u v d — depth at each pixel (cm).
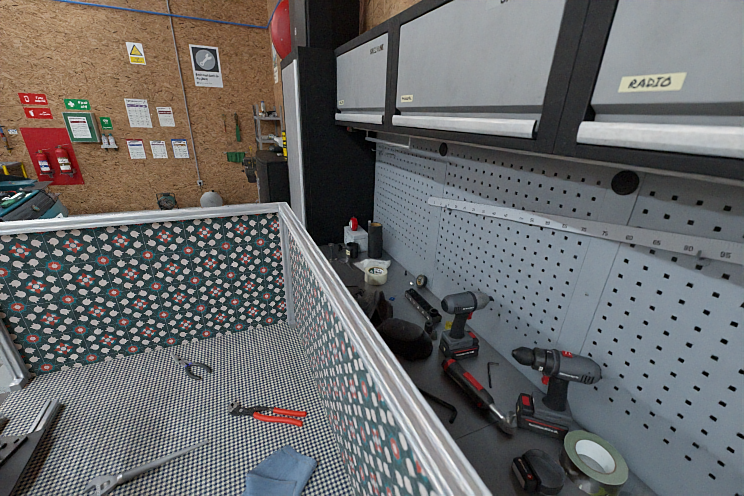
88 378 110.6
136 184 541.0
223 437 92.4
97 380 109.9
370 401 57.8
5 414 96.8
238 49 527.1
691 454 63.2
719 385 58.0
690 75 38.3
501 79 64.6
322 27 162.1
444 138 84.0
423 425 37.0
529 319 96.5
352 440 73.9
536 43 56.4
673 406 65.0
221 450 88.9
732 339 55.7
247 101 559.9
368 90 125.3
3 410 98.0
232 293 128.9
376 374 44.3
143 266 111.8
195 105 532.4
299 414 98.9
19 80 442.7
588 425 82.9
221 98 543.1
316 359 104.4
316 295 90.6
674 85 39.8
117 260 107.9
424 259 149.6
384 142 134.7
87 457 85.8
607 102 47.1
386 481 55.4
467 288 122.4
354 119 140.3
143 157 530.5
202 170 572.2
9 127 455.9
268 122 585.4
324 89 162.3
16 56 433.3
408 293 142.9
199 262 119.1
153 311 118.9
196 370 115.7
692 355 61.1
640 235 66.1
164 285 117.1
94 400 102.4
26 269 98.7
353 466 76.4
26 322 103.8
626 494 67.2
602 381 78.0
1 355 101.9
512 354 79.7
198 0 485.0
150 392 106.1
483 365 104.5
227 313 131.3
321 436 93.7
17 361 104.7
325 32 163.5
